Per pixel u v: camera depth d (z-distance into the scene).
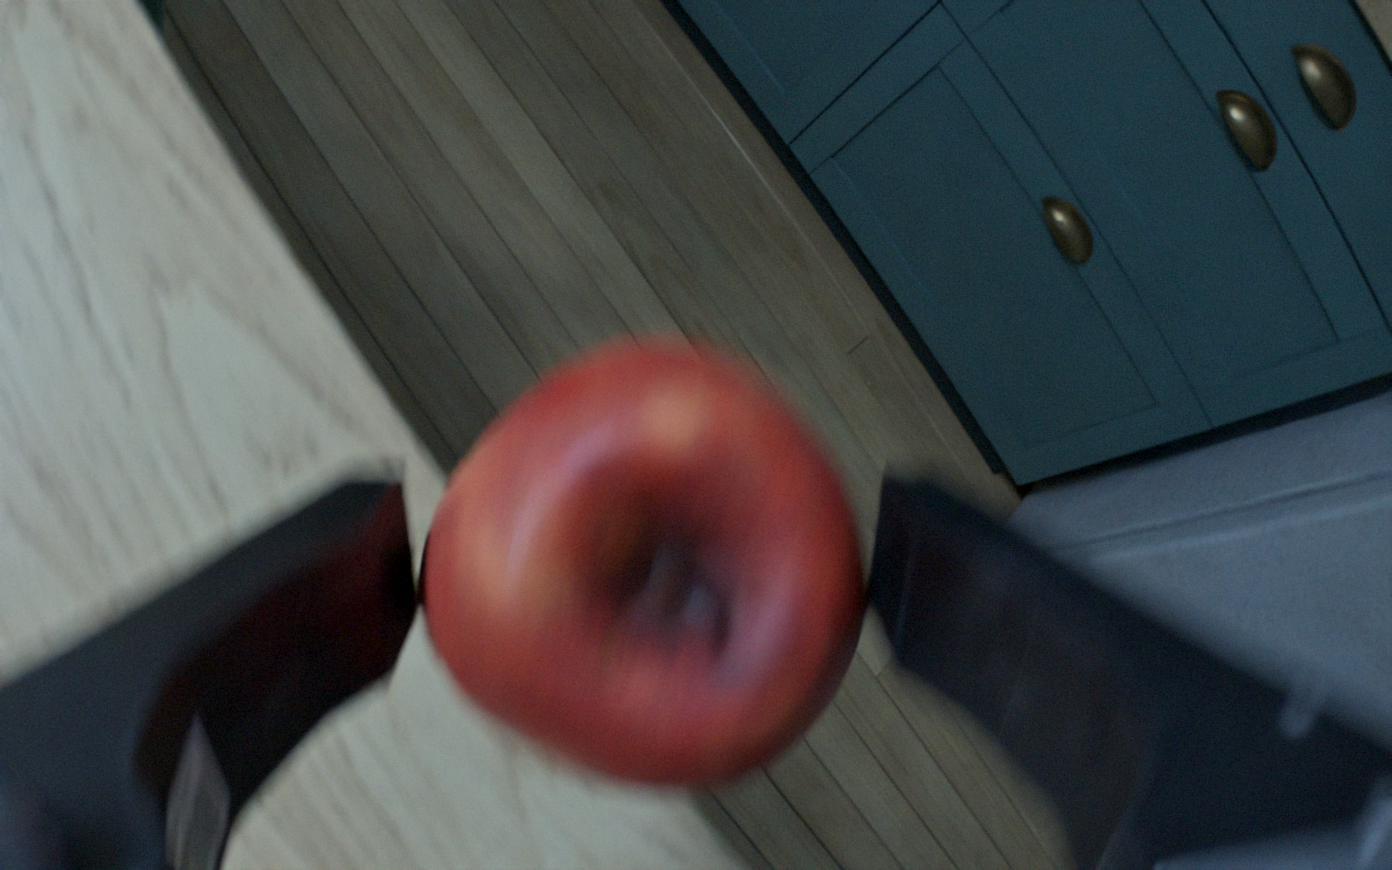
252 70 0.984
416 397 0.985
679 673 0.106
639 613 0.111
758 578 0.110
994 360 1.219
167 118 0.219
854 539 0.118
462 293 1.050
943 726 1.232
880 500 0.125
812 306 1.337
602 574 0.108
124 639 0.075
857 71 1.099
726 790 1.035
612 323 1.146
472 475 0.114
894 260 1.243
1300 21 0.679
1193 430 1.022
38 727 0.061
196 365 0.208
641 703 0.103
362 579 0.103
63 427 0.186
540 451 0.108
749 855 1.023
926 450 1.369
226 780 0.081
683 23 1.360
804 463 0.114
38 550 0.176
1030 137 0.975
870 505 1.278
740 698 0.104
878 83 1.087
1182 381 0.999
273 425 0.214
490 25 1.185
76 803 0.054
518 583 0.101
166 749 0.068
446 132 1.101
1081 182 0.959
